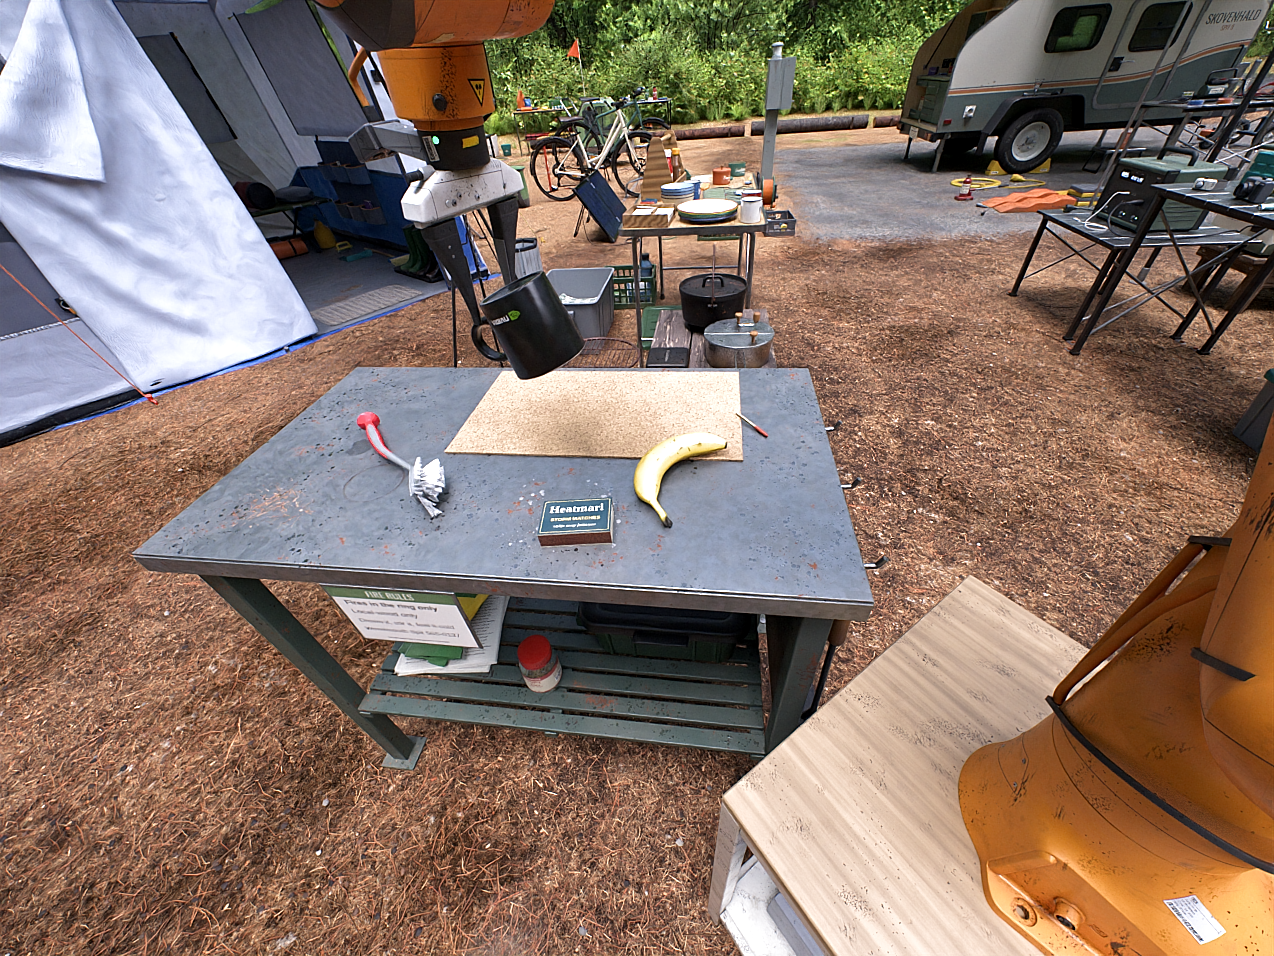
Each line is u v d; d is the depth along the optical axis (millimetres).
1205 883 297
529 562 557
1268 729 173
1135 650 304
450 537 596
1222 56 4861
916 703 511
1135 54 4924
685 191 2059
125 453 2193
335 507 653
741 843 514
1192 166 2101
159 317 2568
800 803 449
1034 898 380
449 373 937
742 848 538
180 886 961
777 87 4758
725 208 1987
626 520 599
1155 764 276
